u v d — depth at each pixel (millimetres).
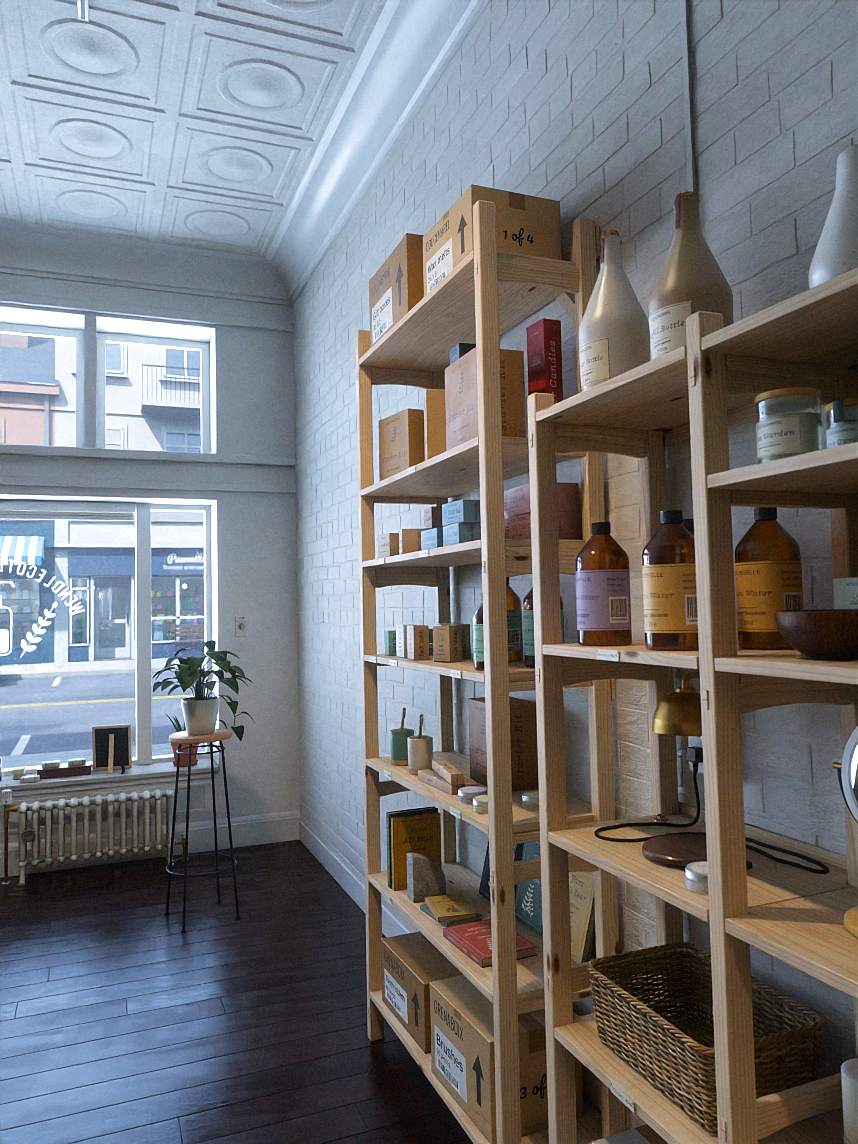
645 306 1746
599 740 1825
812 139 1339
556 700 1540
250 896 3786
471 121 2555
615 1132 1783
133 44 2877
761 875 1254
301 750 4694
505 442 1801
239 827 4579
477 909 2218
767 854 1340
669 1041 1250
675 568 1262
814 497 1193
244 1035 2557
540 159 2160
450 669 1929
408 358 2549
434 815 2432
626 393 1357
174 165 3666
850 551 1212
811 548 1342
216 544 4662
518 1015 1904
